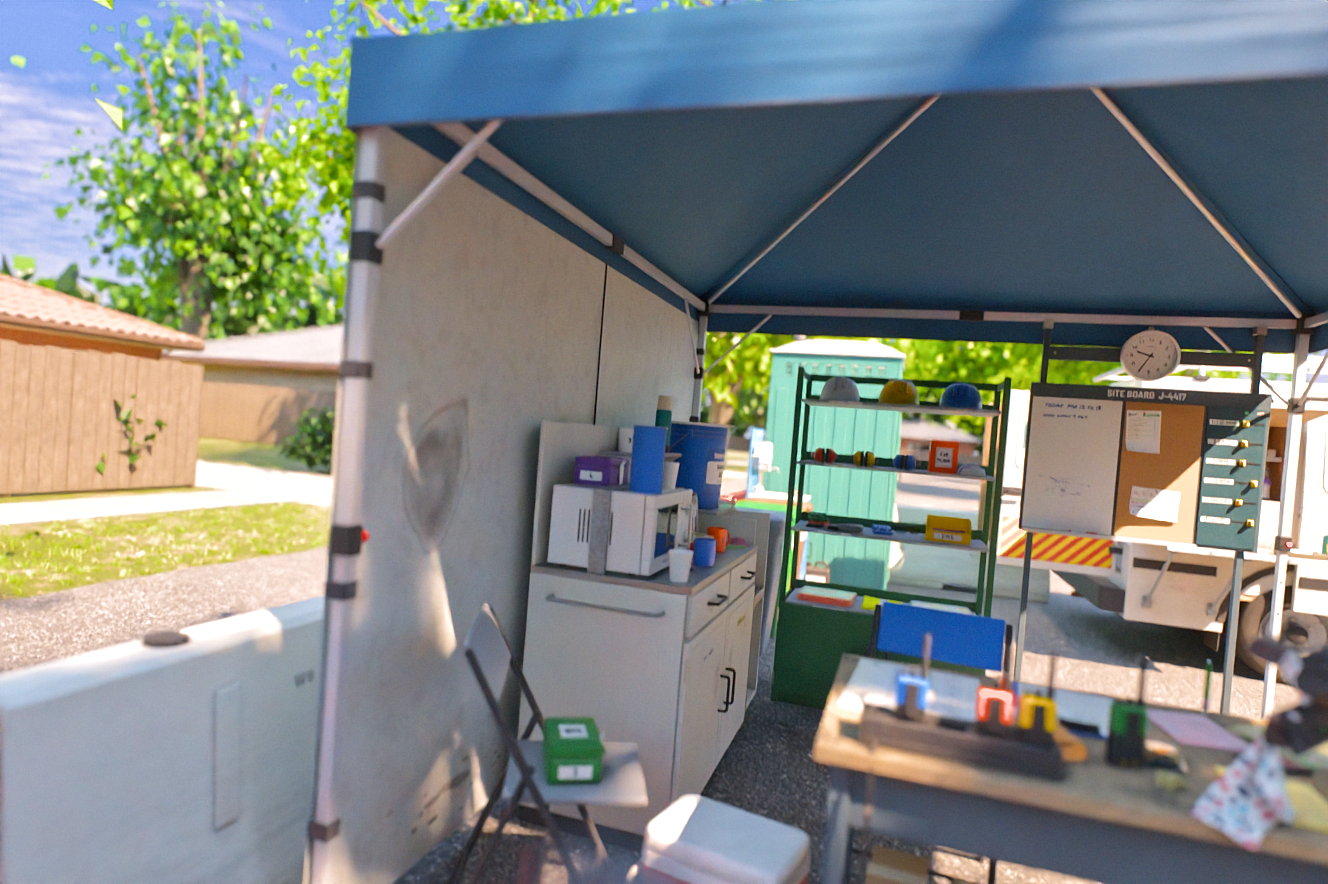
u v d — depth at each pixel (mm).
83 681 1468
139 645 1669
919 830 1446
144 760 1577
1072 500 3868
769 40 1404
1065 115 2983
